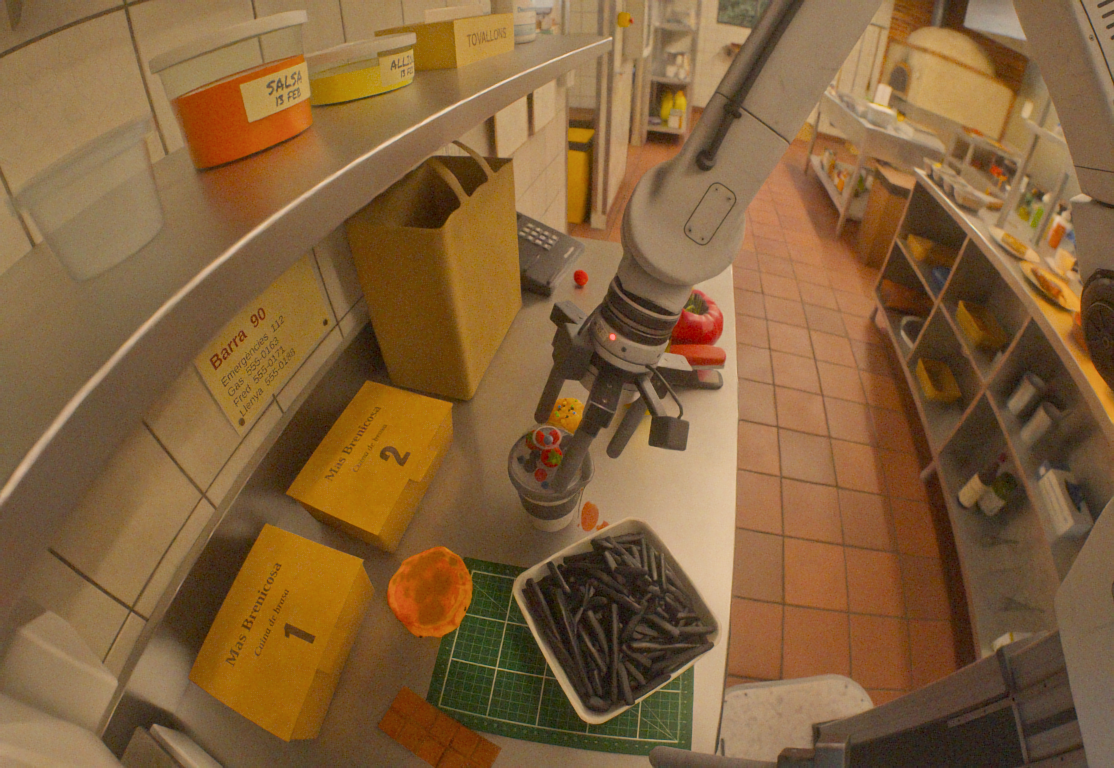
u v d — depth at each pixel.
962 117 3.539
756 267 2.708
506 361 0.739
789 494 1.590
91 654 0.122
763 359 2.109
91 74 0.196
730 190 0.274
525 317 0.819
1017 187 1.224
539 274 0.865
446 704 0.390
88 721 0.101
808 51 0.212
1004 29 2.230
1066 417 0.896
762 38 0.217
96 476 0.096
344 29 0.469
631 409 0.457
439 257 0.511
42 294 0.134
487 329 0.691
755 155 0.257
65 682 0.094
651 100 4.838
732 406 0.673
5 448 0.072
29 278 0.152
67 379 0.092
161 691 0.322
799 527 1.492
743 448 1.744
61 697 0.091
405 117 0.255
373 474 0.504
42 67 0.152
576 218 3.027
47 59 0.153
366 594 0.450
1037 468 0.975
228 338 0.425
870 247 2.724
